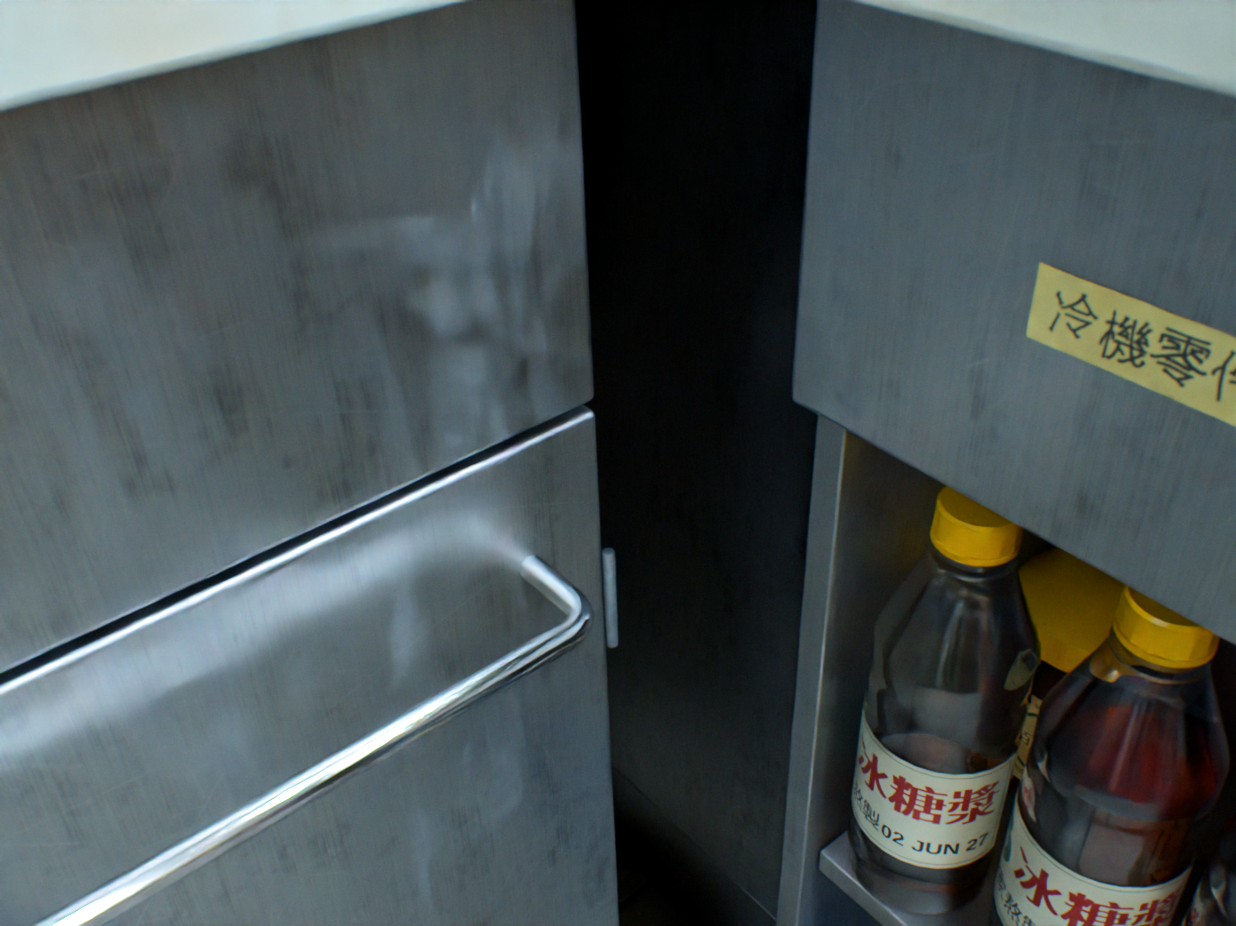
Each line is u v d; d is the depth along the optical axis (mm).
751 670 749
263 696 394
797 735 539
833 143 360
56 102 275
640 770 932
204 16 257
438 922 514
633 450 755
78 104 278
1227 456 300
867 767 518
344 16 276
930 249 347
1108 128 291
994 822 516
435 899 505
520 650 408
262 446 351
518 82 352
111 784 371
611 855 581
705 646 781
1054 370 330
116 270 301
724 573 729
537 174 371
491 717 475
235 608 371
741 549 705
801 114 534
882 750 501
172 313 315
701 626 775
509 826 516
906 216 350
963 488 375
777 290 592
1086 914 457
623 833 1014
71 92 248
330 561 387
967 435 365
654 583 800
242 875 425
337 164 326
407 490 400
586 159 672
